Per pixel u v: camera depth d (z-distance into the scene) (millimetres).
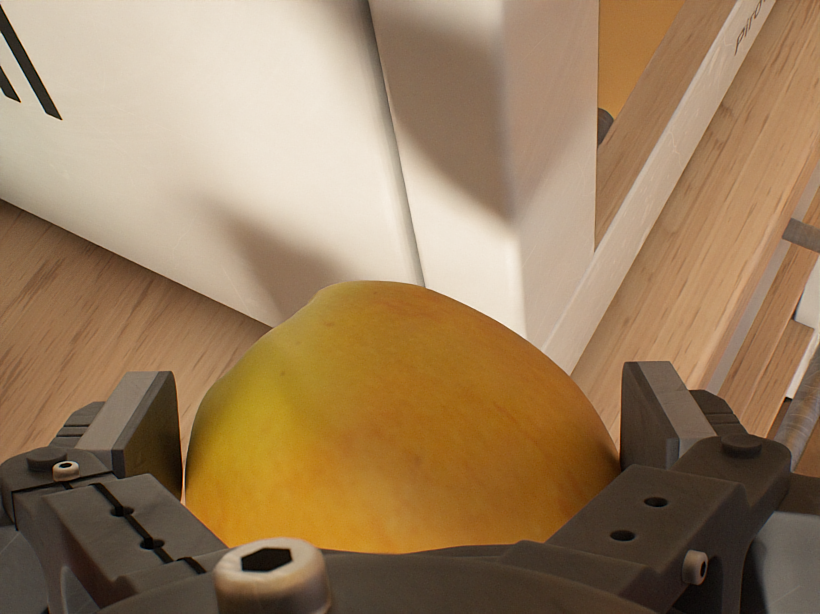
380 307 201
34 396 435
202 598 71
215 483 189
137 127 343
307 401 185
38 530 139
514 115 253
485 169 268
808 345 1179
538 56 252
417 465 179
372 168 294
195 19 279
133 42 303
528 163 274
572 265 344
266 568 66
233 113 307
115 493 135
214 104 308
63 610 135
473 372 192
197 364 434
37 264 461
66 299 453
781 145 451
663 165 398
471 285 317
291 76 278
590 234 348
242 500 184
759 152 451
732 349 536
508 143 258
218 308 444
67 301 452
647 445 178
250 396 190
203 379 431
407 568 72
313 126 291
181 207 374
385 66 256
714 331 419
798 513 150
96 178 390
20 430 429
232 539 184
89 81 334
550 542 122
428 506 177
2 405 434
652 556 118
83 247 463
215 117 313
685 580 121
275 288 388
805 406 487
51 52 332
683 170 451
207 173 344
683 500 130
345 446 180
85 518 129
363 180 301
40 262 462
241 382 193
